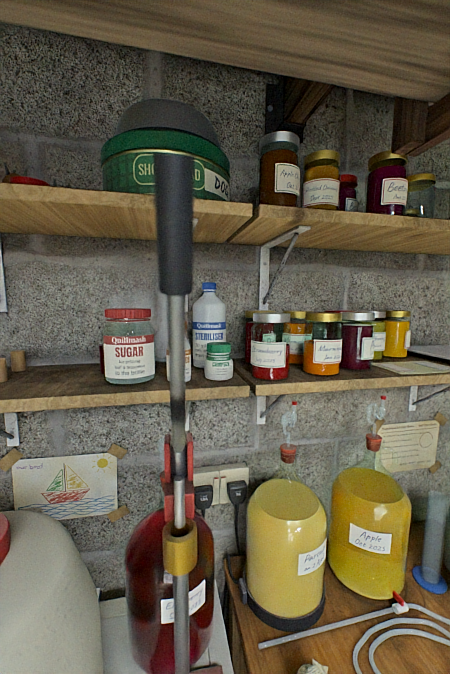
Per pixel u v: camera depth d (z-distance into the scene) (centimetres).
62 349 62.3
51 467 64.6
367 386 52.9
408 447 85.9
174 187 20.1
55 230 54.5
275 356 49.6
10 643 27.7
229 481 71.7
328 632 57.5
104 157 44.6
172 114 42.2
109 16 24.8
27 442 63.2
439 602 63.4
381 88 32.9
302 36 26.5
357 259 74.8
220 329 59.0
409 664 52.5
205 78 61.5
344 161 70.5
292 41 27.0
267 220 46.6
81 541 68.6
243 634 57.0
